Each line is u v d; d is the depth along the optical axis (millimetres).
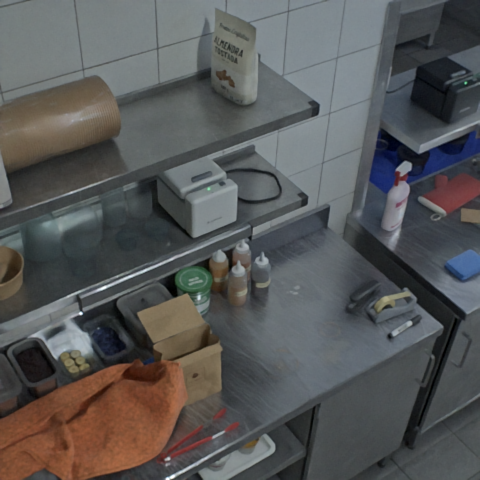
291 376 2260
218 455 2072
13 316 1788
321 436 2432
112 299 2336
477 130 2563
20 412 2114
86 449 2018
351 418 2482
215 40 1870
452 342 2587
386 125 2546
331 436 2479
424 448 3117
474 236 2737
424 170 3018
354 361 2307
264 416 2154
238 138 1839
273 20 2036
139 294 2352
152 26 1831
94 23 1737
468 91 2473
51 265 1916
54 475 1949
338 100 2392
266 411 2166
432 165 3044
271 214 2100
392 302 2417
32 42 1679
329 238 2713
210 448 2073
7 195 1581
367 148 2617
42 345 2195
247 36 1809
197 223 1962
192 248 1978
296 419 2467
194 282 2363
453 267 2585
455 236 2734
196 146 1784
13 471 1946
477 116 2579
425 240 2714
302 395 2210
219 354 2118
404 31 5290
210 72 2005
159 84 1940
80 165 1718
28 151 1626
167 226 2036
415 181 2965
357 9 2192
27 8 1624
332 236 2721
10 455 1984
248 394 2208
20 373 2120
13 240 1976
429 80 2520
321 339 2368
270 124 1873
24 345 2204
